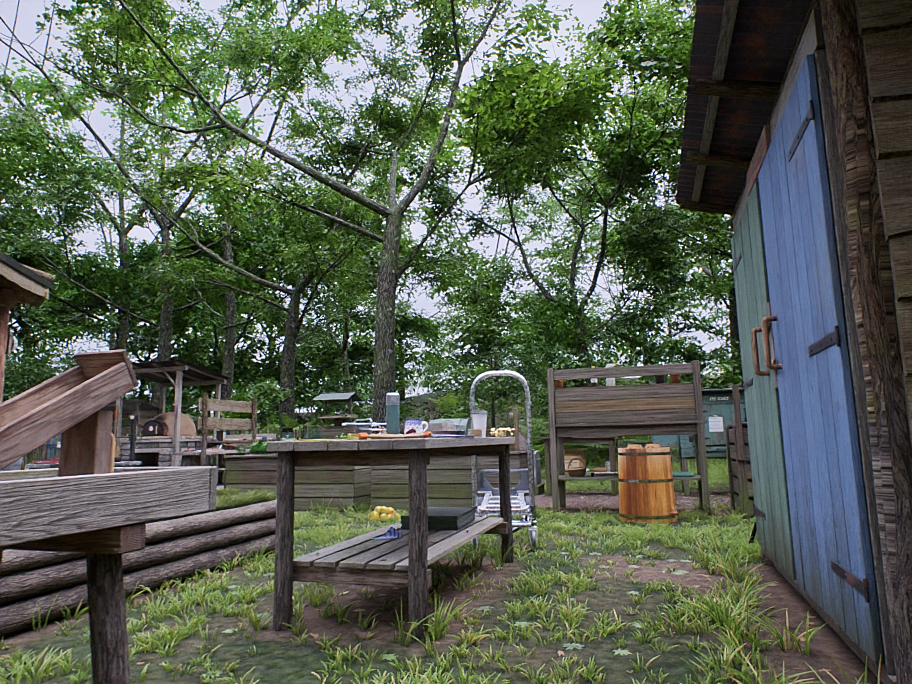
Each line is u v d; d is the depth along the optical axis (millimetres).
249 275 19569
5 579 2424
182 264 20263
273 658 2116
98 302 27088
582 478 6003
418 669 1960
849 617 1824
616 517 5438
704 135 3021
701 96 2805
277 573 2455
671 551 3903
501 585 3098
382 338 14816
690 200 3890
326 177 14958
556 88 12133
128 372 1346
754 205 2868
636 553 3850
